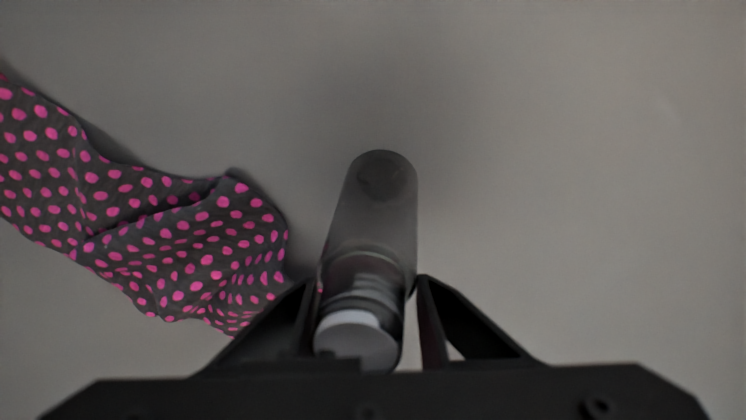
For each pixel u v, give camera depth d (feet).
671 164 0.604
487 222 0.688
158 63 0.601
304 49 0.571
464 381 0.244
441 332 0.359
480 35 0.540
